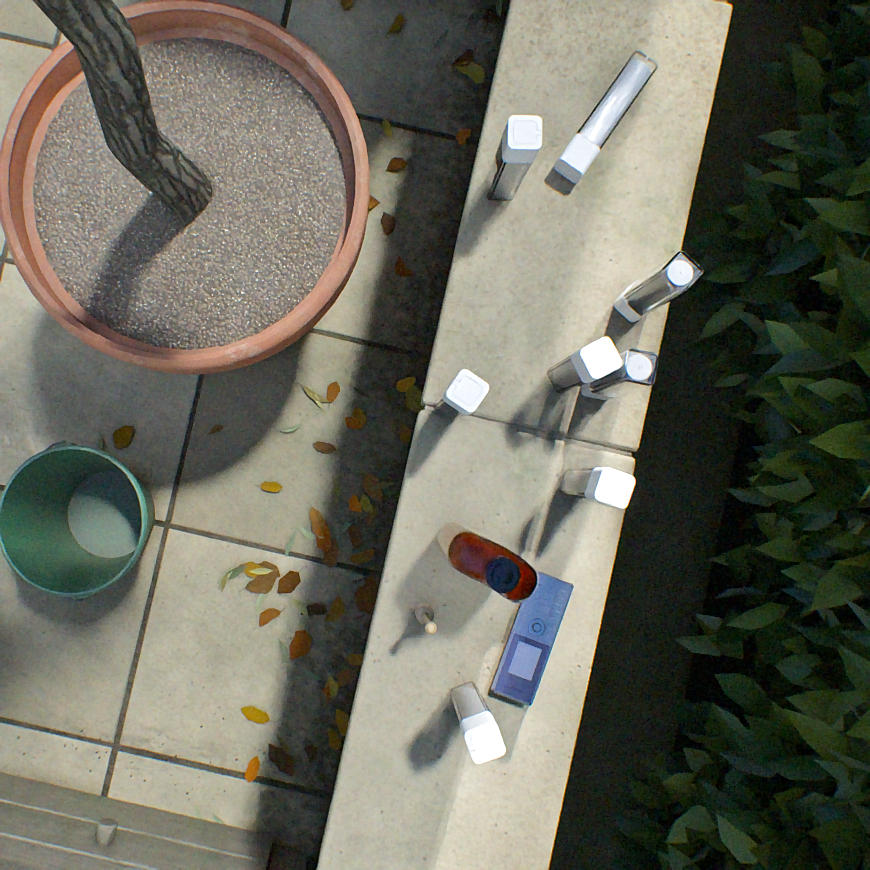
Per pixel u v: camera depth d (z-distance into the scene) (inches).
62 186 43.91
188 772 57.99
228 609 58.38
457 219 59.35
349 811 36.55
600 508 37.04
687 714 43.90
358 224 42.09
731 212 40.50
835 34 43.62
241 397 58.91
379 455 58.77
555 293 37.36
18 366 58.95
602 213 37.49
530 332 37.29
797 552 36.60
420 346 59.02
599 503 32.22
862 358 28.07
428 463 37.10
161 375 58.94
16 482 51.27
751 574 50.97
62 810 53.91
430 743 36.66
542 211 37.49
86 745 58.00
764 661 42.04
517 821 36.54
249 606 58.39
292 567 58.47
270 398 58.90
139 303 43.68
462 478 37.08
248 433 58.81
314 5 59.96
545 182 37.54
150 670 58.25
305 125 44.05
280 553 58.59
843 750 29.99
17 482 51.37
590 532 37.00
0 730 58.05
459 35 59.83
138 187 43.78
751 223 39.06
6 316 59.07
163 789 57.96
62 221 43.84
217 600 58.40
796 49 45.34
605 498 30.87
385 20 59.89
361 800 36.57
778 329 33.54
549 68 37.72
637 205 37.51
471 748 30.53
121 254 43.72
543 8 37.82
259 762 57.72
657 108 37.66
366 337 59.05
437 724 36.69
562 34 37.78
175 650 58.29
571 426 37.15
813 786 34.84
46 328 59.04
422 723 36.69
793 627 39.28
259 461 58.73
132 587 58.40
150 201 43.75
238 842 55.03
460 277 37.38
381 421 58.85
